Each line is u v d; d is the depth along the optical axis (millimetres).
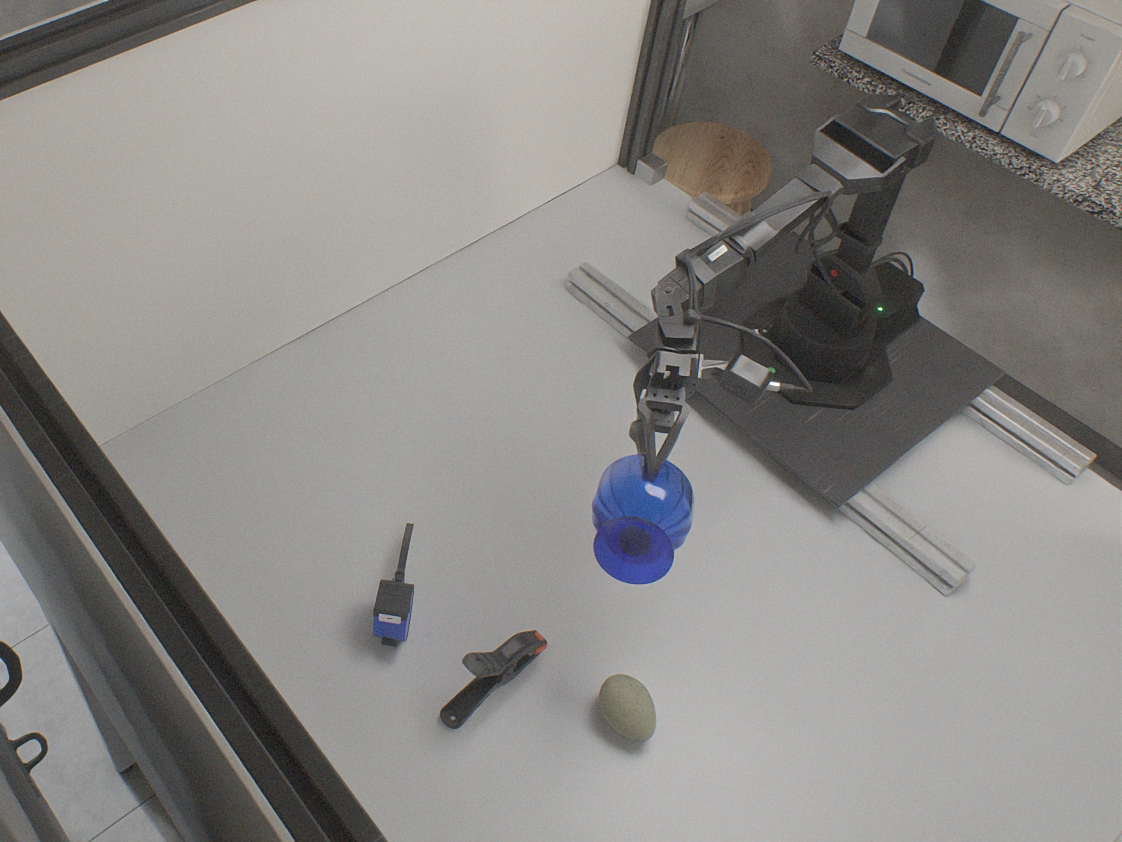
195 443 1597
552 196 1941
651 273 1820
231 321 1609
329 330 1743
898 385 1594
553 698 1332
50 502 765
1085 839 1215
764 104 2939
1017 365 2688
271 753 636
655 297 1257
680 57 2885
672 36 1797
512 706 1326
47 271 1340
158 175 1356
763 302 1709
